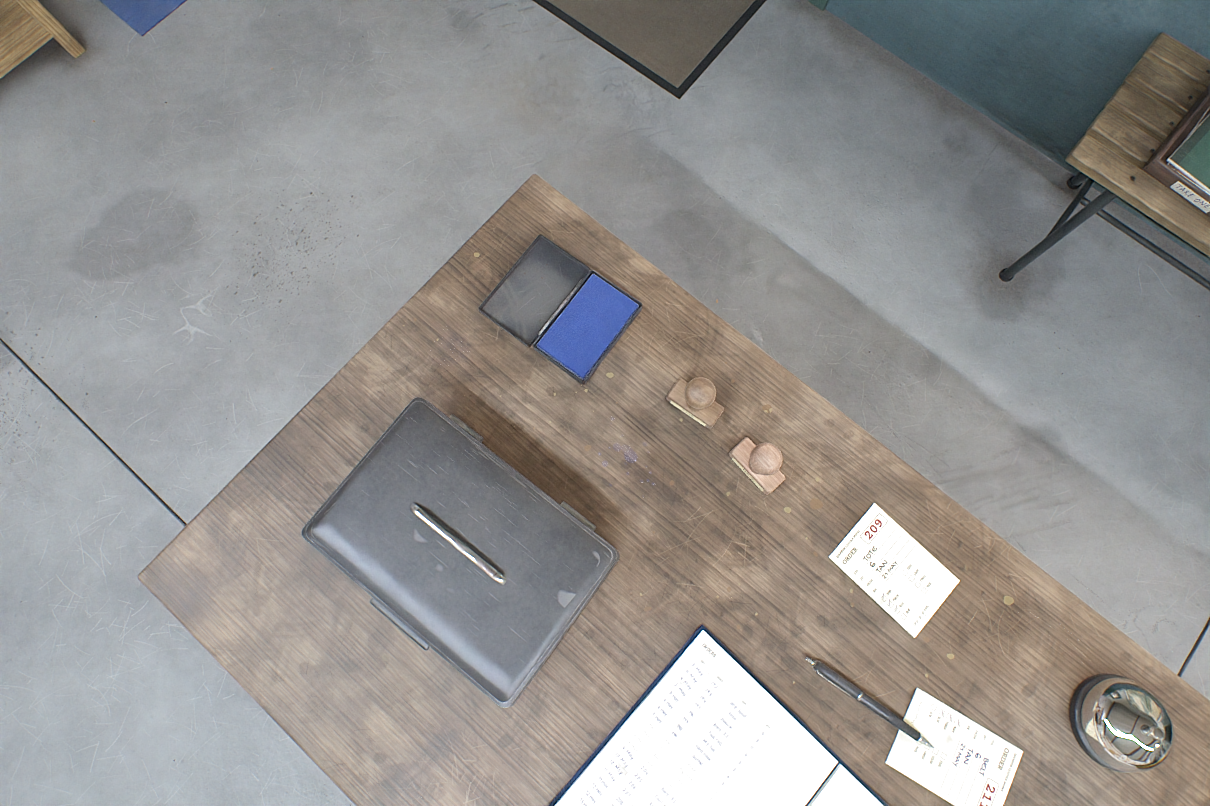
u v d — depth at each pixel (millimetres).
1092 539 1632
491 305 794
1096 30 1576
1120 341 1764
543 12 2021
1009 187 1879
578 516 677
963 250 1828
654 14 2015
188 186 1863
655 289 802
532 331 786
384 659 694
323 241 1823
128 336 1750
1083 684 684
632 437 756
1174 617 1587
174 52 1975
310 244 1820
